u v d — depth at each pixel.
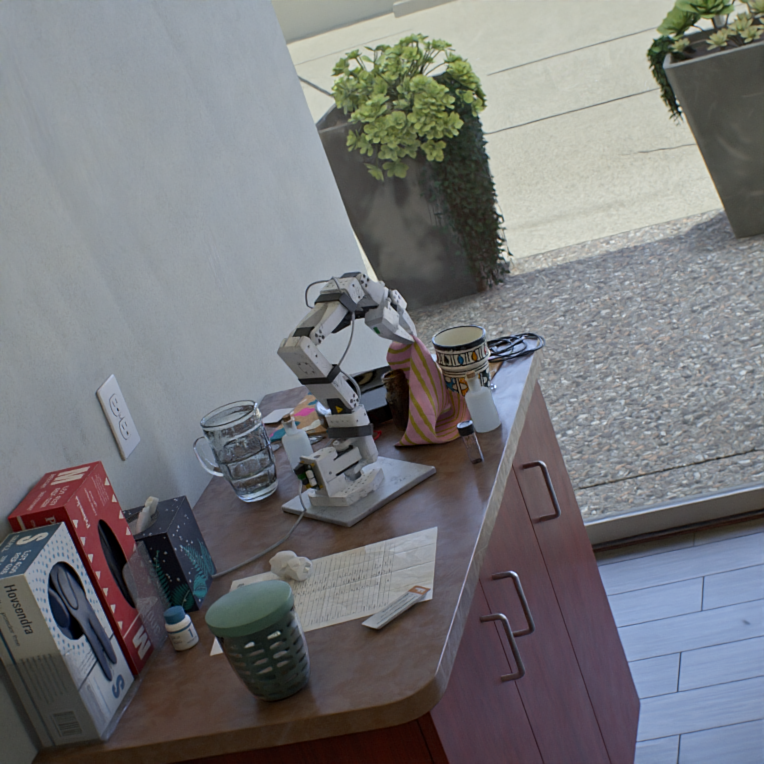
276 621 1.966
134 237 2.724
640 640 3.583
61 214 2.497
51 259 2.435
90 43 2.727
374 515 2.436
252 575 2.379
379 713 1.933
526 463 2.697
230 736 1.987
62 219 2.496
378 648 2.058
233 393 2.967
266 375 3.135
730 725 3.179
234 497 2.679
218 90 3.237
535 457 2.792
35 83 2.509
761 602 3.558
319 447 2.763
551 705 2.524
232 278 3.086
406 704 1.929
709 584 3.705
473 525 2.297
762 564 3.710
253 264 3.203
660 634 3.578
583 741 2.664
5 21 2.458
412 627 2.081
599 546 4.036
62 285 2.450
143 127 2.857
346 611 2.179
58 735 2.071
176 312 2.815
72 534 2.126
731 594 3.632
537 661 2.504
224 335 2.989
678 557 3.868
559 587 2.744
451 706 2.064
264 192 3.351
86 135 2.638
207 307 2.945
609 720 2.875
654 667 3.463
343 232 3.775
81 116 2.636
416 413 2.609
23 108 2.454
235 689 2.077
